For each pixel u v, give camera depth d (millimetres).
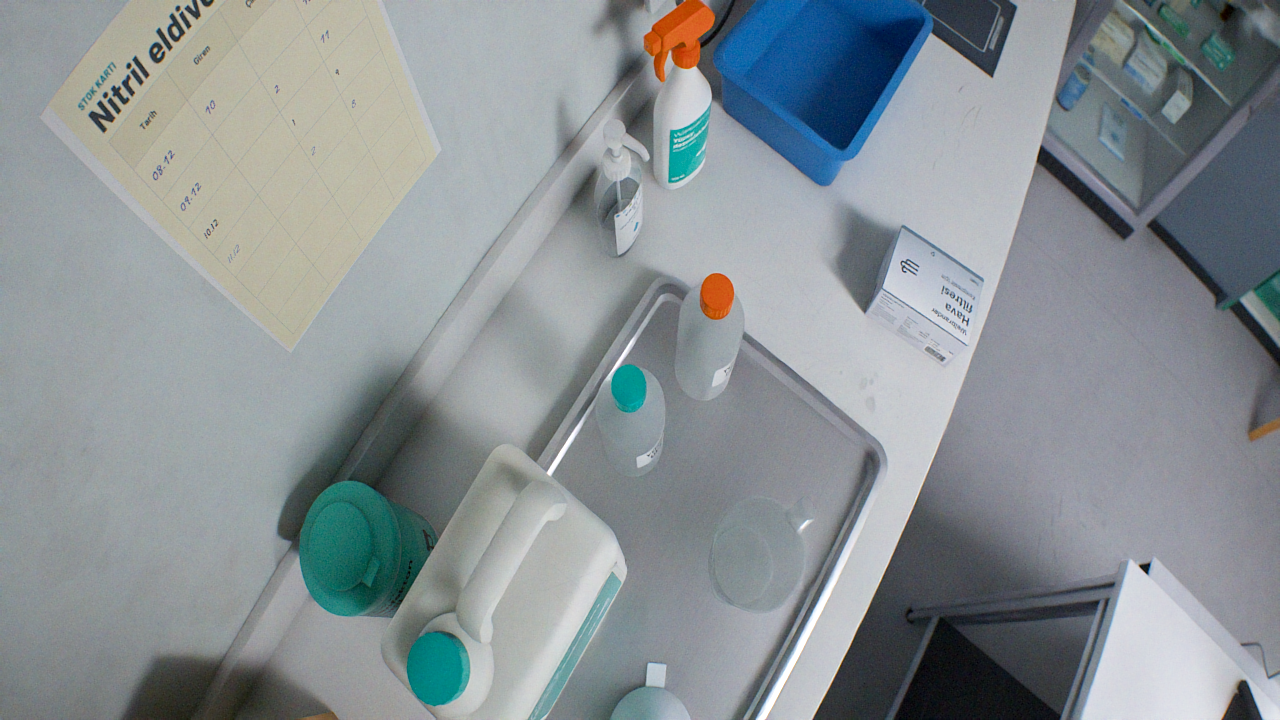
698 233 807
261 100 351
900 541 1538
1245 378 1643
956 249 796
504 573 405
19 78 196
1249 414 1598
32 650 315
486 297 741
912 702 1202
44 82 210
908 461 706
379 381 647
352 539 522
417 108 498
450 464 716
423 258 616
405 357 673
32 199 228
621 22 732
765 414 727
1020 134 863
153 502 403
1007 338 1713
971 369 1684
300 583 637
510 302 781
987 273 784
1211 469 1546
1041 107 883
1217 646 628
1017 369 1681
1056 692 1379
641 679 636
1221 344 1688
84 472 327
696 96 701
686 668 638
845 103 873
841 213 815
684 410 730
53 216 245
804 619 641
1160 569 676
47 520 305
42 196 234
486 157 630
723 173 836
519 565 414
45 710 340
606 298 780
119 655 415
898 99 880
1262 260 1442
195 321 381
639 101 852
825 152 741
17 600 292
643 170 840
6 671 292
